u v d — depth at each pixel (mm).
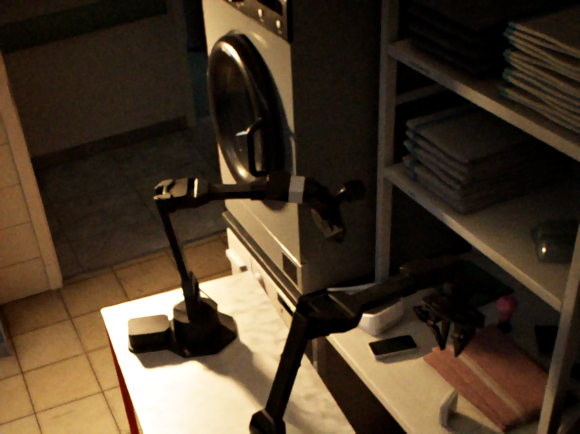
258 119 2123
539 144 1865
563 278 1674
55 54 4977
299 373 2119
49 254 4122
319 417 1989
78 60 5040
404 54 1871
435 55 1835
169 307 2421
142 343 2271
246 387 2107
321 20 1914
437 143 1894
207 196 1997
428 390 2016
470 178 1855
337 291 2411
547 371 1961
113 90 5215
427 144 1936
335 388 2648
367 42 1983
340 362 2586
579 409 1669
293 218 2249
